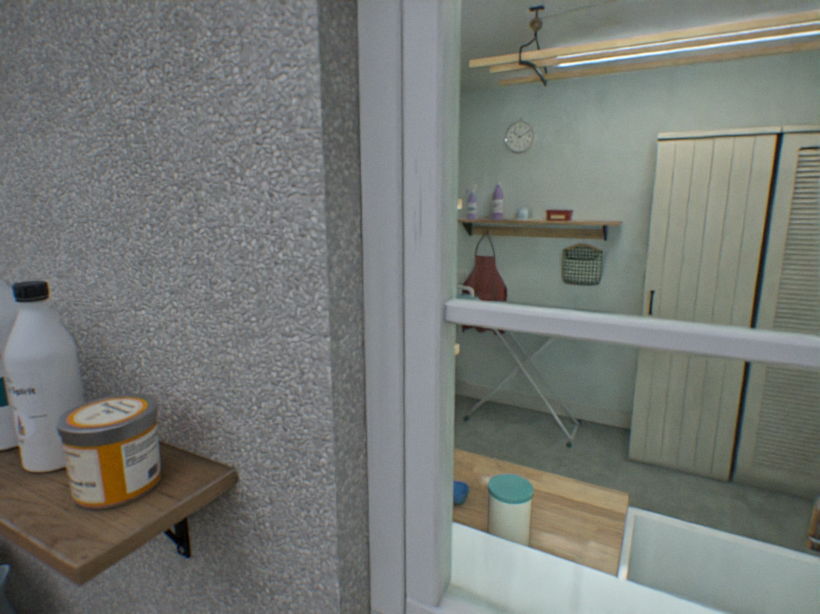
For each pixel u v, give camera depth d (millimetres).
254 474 591
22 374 566
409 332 517
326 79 455
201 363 603
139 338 657
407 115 474
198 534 672
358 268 531
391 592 598
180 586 718
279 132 480
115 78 586
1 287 641
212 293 570
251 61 482
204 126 528
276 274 516
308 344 511
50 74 648
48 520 507
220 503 635
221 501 633
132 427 522
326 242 477
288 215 494
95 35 589
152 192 590
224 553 650
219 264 555
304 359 518
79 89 623
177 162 559
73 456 510
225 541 644
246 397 573
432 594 565
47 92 659
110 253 654
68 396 598
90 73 607
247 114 496
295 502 565
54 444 592
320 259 484
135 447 529
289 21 452
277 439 560
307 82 454
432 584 562
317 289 492
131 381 685
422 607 576
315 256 486
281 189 492
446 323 517
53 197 697
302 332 513
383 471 570
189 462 616
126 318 663
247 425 581
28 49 662
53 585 940
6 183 754
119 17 563
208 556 669
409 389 530
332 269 490
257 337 547
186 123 541
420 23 452
